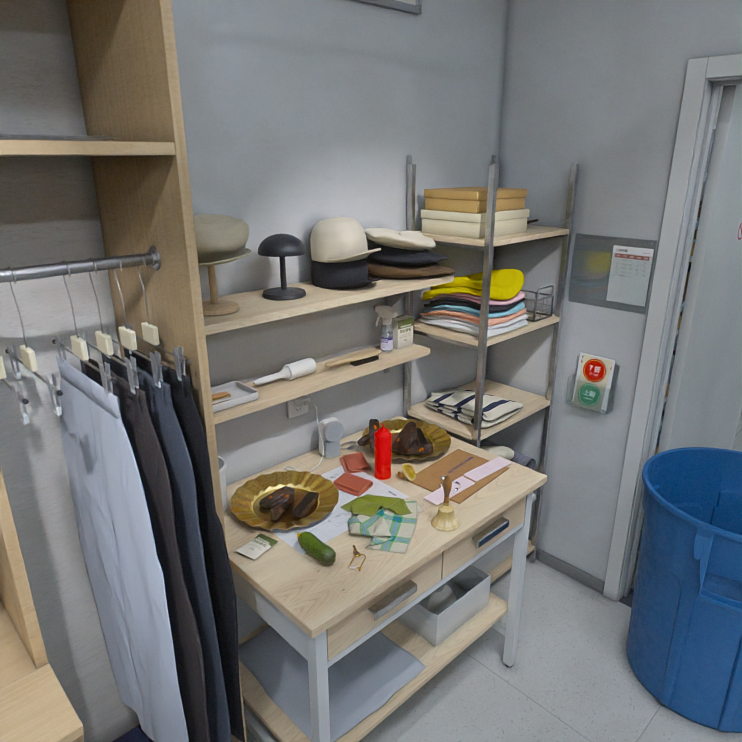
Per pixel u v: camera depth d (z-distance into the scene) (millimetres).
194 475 1306
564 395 2534
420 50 2051
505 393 2618
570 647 2338
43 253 1389
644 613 2104
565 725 2017
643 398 2270
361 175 2006
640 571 2134
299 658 1952
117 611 1475
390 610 1587
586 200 2264
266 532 1684
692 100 1917
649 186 2087
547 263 2445
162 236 1227
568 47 2177
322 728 1502
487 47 2283
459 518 1746
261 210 1772
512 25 2313
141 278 1357
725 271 2309
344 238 1781
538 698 2118
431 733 1991
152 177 1197
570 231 2302
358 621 1500
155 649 1307
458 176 2350
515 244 2534
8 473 1454
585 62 2146
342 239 1781
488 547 1887
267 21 1639
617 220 2196
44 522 1545
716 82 1910
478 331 2136
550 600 2586
